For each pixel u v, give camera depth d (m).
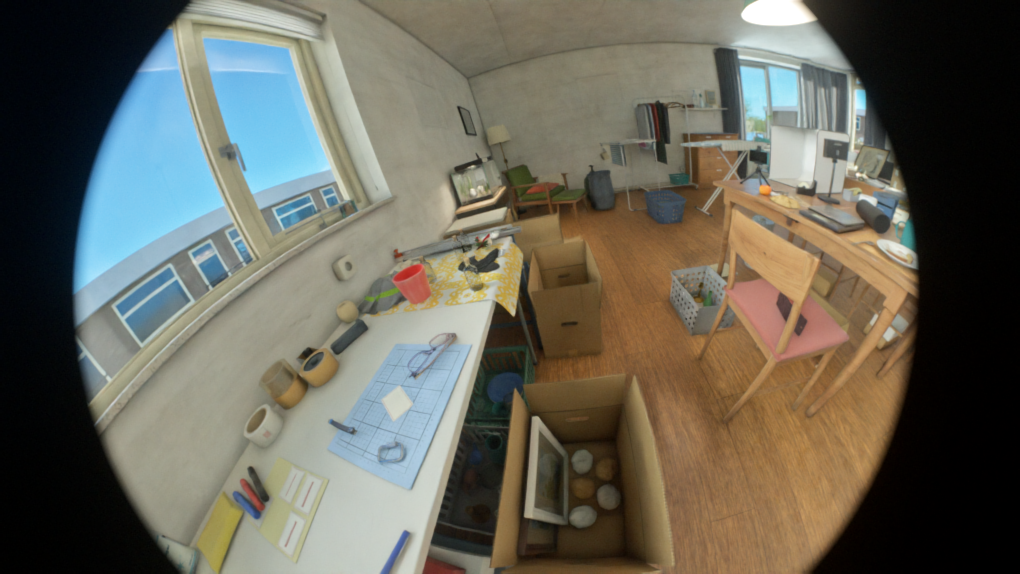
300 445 0.352
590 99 3.018
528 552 0.391
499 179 2.352
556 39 2.174
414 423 0.360
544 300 1.100
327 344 0.679
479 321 0.560
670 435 0.747
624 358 1.160
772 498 0.339
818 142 0.416
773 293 0.592
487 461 0.914
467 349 0.485
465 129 2.612
